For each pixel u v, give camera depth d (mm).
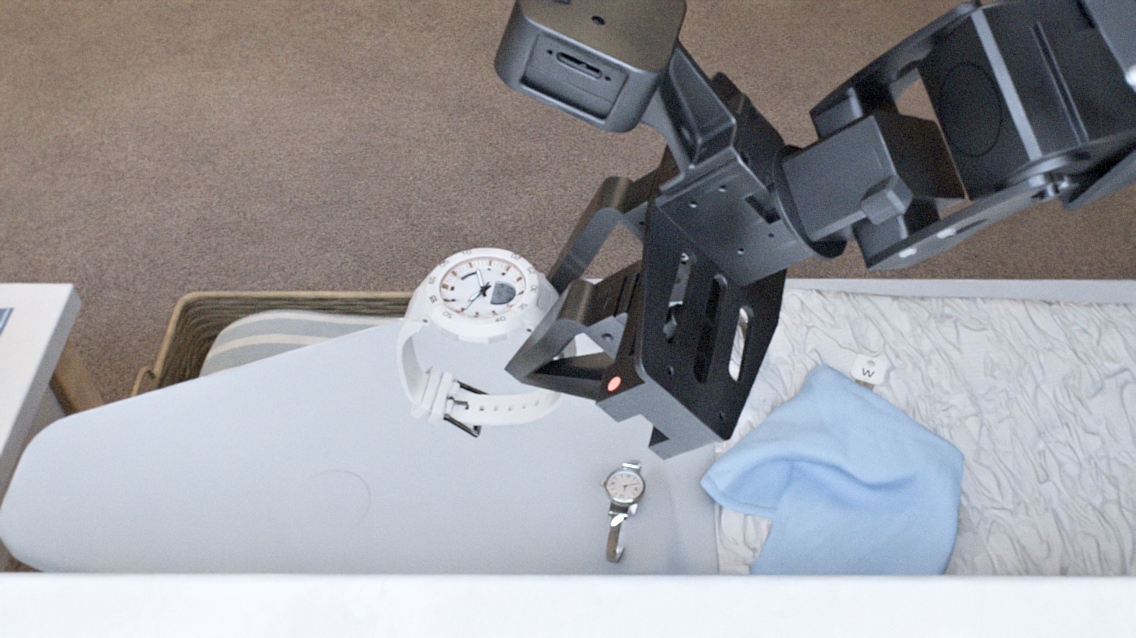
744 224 337
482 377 765
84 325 1961
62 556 669
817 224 328
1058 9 288
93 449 723
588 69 301
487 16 2642
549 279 425
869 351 781
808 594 392
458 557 669
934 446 693
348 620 384
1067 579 397
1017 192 284
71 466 713
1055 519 687
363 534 680
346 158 2278
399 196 2198
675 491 702
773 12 2657
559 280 422
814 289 822
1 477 878
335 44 2560
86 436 730
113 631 381
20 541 677
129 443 726
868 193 309
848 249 2098
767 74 2484
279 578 396
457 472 711
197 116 2373
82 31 2593
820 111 337
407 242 2108
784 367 770
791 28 2611
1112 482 706
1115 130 278
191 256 2080
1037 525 684
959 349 782
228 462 716
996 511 691
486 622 384
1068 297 819
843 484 701
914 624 384
